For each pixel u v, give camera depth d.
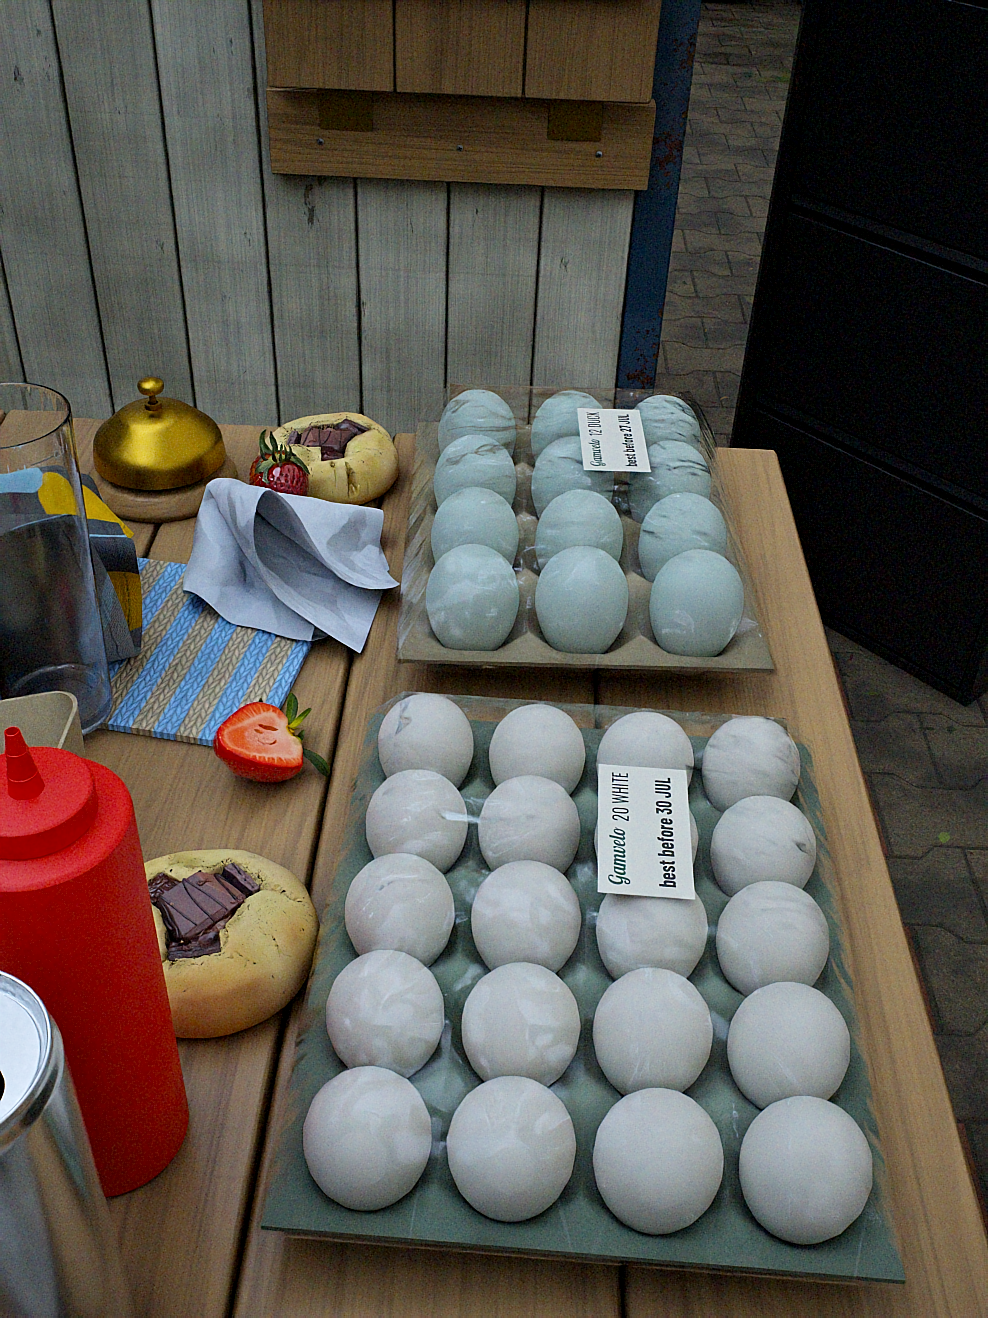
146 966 0.413
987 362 1.779
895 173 1.772
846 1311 0.437
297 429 0.830
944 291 1.786
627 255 1.642
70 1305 0.361
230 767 0.601
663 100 1.525
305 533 0.695
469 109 1.510
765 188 3.831
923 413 1.885
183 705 0.656
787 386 2.050
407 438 0.882
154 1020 0.427
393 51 1.435
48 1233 0.338
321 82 1.456
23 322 1.723
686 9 1.466
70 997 0.392
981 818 1.846
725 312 3.146
